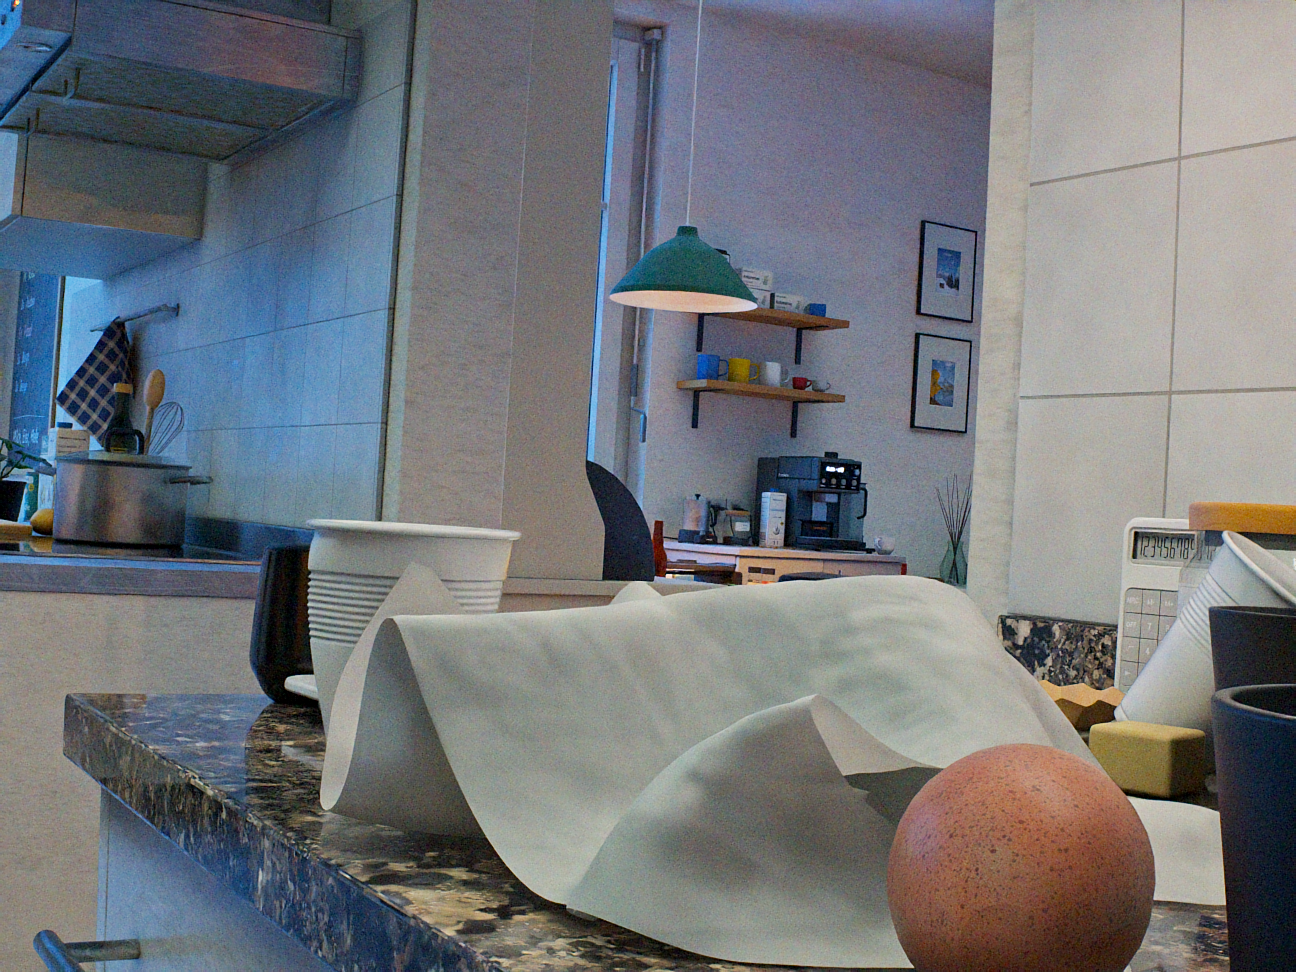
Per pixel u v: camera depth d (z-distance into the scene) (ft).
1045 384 3.574
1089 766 1.136
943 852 1.066
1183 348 3.243
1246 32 3.132
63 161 8.975
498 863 1.547
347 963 1.450
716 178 19.762
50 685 6.139
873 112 21.068
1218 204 3.180
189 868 2.114
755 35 20.029
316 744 2.203
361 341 7.099
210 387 9.056
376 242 7.020
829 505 19.181
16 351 14.556
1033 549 3.577
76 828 6.199
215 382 8.977
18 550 6.718
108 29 6.720
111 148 9.120
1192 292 3.229
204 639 6.467
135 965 2.340
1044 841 1.043
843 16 19.475
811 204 20.550
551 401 7.628
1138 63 3.377
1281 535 2.484
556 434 7.646
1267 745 0.746
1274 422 3.040
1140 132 3.366
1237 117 3.146
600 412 19.350
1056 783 1.092
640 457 19.399
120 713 2.355
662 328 19.394
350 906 1.449
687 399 19.609
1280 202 3.050
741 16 19.756
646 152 19.451
